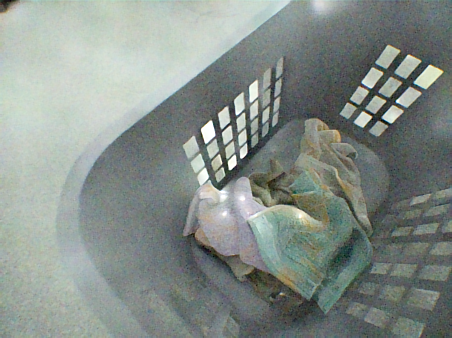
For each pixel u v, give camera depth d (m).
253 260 0.336
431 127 0.410
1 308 0.404
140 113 0.239
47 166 0.518
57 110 0.583
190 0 0.766
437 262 0.263
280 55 0.370
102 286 0.173
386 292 0.406
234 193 0.373
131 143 0.244
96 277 0.176
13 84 0.622
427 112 0.405
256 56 0.324
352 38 0.410
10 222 0.467
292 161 0.511
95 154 0.220
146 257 0.269
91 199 0.215
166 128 0.270
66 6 0.762
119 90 0.608
